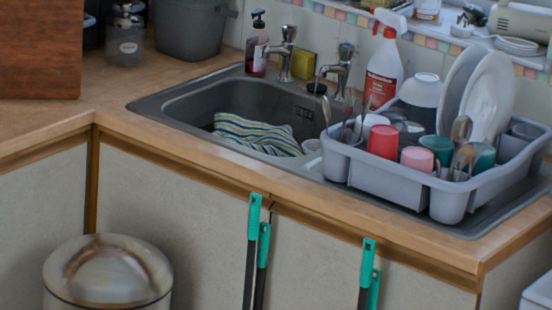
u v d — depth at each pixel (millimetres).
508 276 2957
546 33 3366
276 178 3070
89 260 3115
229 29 3798
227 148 3192
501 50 3337
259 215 3040
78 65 3342
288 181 3061
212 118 3574
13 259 3291
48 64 3326
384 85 3395
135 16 3590
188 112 3487
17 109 3292
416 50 3463
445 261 2850
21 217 3268
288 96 3563
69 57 3329
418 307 2948
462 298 2875
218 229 3228
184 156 3201
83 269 3098
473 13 3474
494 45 3359
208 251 3266
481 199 2998
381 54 3385
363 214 2946
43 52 3312
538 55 3318
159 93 3450
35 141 3196
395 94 3400
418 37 3456
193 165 3207
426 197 2960
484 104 3147
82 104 3354
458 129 2914
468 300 2867
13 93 3339
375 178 2994
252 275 3099
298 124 3562
